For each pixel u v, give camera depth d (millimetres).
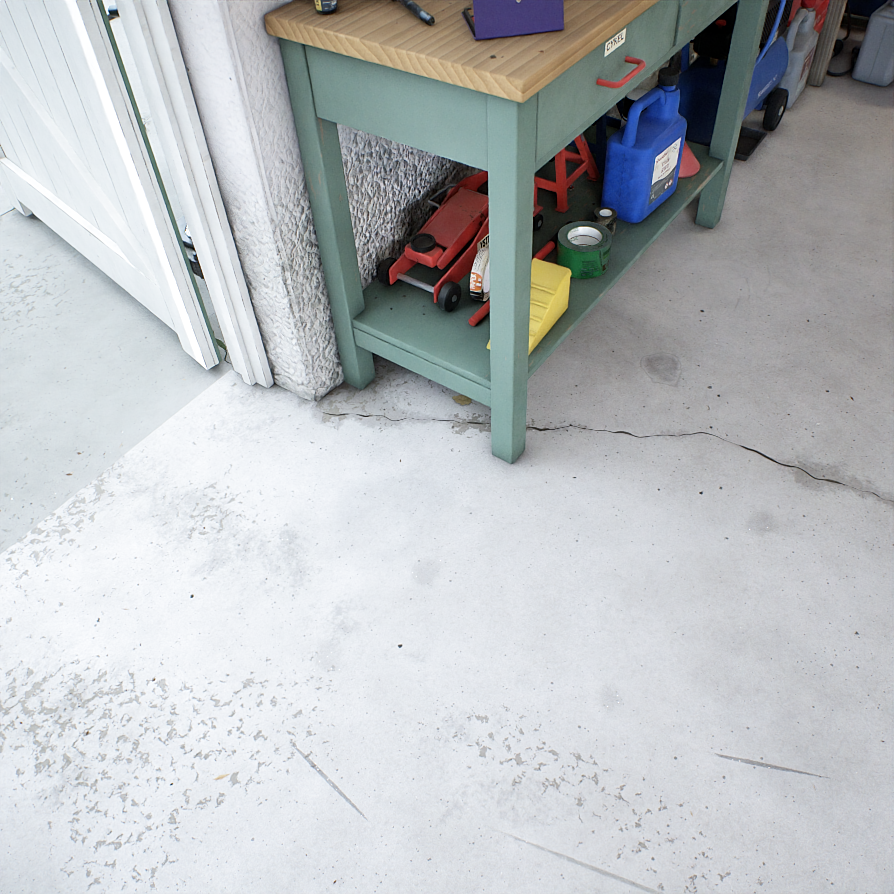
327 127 1473
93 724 1412
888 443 1750
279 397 1935
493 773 1325
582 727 1369
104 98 1498
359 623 1520
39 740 1397
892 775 1291
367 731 1382
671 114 1888
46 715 1427
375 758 1350
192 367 2020
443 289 1743
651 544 1607
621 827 1260
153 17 1338
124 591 1592
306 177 1554
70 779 1350
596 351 1989
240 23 1304
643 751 1336
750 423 1808
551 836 1257
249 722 1402
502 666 1450
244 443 1840
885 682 1394
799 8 2666
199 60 1379
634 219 1960
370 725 1389
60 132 1859
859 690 1387
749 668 1424
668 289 2136
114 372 2022
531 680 1429
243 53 1333
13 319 2185
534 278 1700
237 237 1656
